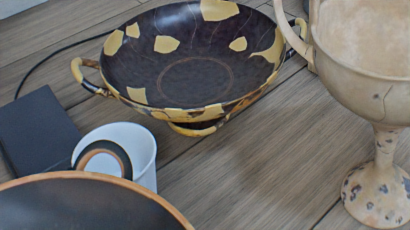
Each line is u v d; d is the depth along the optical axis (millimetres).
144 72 605
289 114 609
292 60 717
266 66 590
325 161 533
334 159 535
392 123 367
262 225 460
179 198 494
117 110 627
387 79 345
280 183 508
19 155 505
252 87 564
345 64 364
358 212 458
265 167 530
